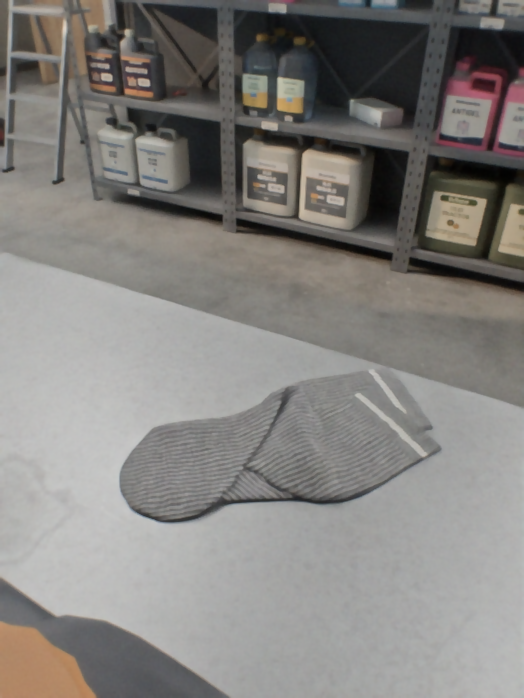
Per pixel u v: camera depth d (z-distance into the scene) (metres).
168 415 0.558
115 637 0.131
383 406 0.560
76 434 0.536
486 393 2.010
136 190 3.189
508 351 2.210
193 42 3.062
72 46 2.895
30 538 0.445
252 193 2.896
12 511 0.465
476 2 2.065
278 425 0.519
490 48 2.463
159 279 2.627
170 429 0.521
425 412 0.565
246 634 0.387
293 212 2.876
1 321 0.686
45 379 0.600
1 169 3.766
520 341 2.264
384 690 0.360
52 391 0.585
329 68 2.792
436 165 2.588
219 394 0.584
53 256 2.797
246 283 2.607
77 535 0.448
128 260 2.772
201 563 0.429
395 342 2.250
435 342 2.253
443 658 0.376
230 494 0.477
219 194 3.140
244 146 2.793
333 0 2.446
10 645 0.080
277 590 0.413
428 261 2.796
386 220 2.887
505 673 0.368
